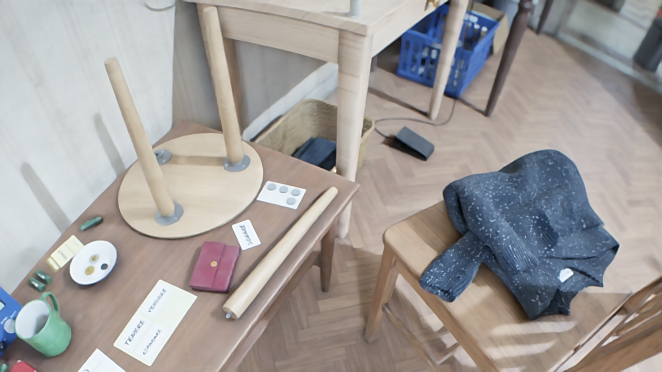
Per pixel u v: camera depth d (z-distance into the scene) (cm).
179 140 93.7
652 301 56.8
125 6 66.5
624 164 155.4
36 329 73.9
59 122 72.2
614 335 59.1
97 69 71.9
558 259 76.7
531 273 74.6
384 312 103.1
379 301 100.0
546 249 75.9
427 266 77.4
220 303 78.7
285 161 92.3
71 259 83.4
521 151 153.8
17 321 67.8
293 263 81.7
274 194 88.3
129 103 57.2
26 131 66.5
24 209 76.8
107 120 83.2
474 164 149.4
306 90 150.1
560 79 180.1
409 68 165.1
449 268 76.0
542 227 74.9
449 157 150.4
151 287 80.2
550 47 195.3
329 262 113.0
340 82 82.2
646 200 147.4
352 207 140.0
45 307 71.2
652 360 119.6
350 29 66.9
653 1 277.5
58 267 82.7
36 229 82.7
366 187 143.6
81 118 76.6
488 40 157.5
